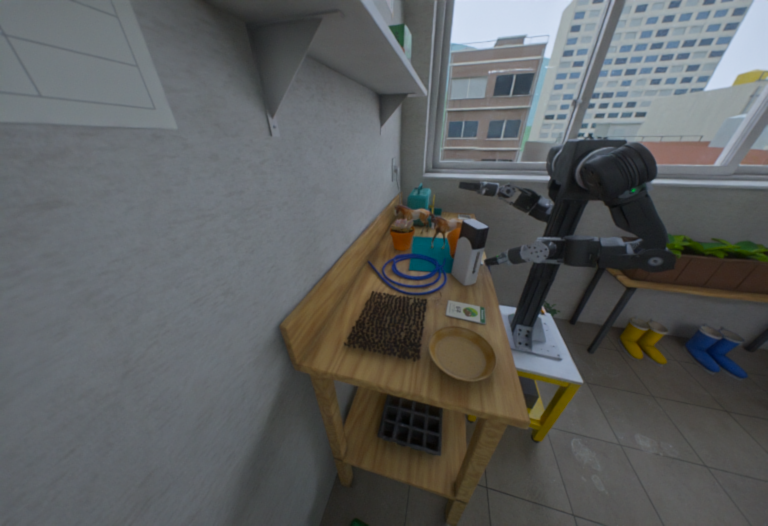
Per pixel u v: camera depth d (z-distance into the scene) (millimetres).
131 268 233
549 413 918
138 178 230
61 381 196
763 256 1075
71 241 193
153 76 231
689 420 1100
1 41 153
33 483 188
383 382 469
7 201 162
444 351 529
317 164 540
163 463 284
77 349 203
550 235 739
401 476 733
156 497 281
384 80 674
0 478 173
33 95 167
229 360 362
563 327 1634
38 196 175
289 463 572
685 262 1106
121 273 226
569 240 608
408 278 799
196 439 323
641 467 949
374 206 1022
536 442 1024
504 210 1447
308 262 551
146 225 240
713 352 1370
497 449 1009
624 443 1023
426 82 1235
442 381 470
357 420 879
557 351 896
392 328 582
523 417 408
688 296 1415
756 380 1271
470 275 744
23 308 174
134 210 230
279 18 309
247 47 330
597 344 1393
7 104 157
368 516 837
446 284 772
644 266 527
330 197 620
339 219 690
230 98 314
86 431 215
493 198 1429
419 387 459
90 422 216
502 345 547
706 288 1134
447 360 508
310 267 562
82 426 212
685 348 1450
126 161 220
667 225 1268
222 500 380
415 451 791
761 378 1281
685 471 936
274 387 479
